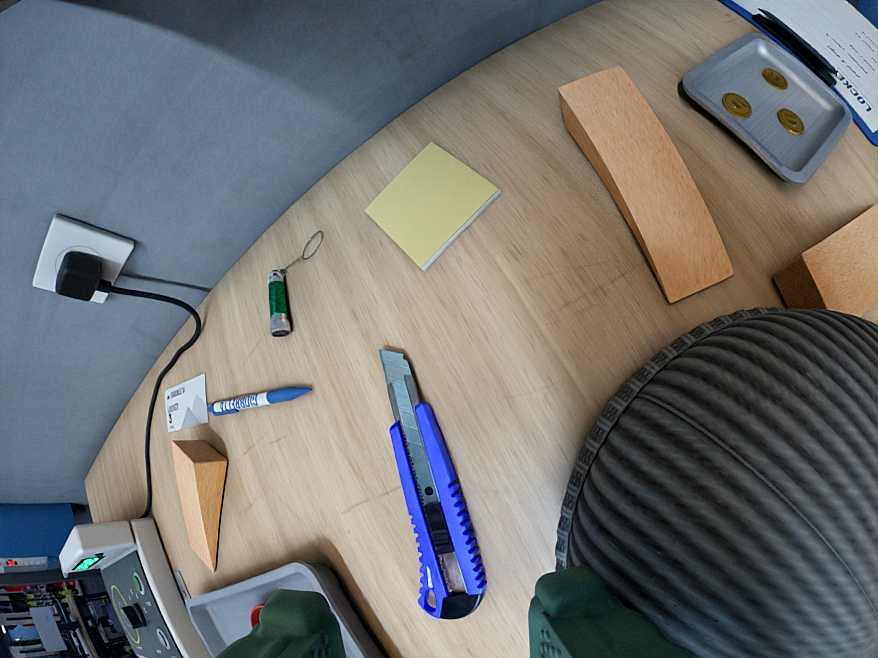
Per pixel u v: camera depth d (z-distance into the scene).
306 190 0.305
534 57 0.233
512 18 0.221
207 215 0.268
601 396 0.187
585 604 0.063
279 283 0.284
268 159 0.255
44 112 0.102
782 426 0.056
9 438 0.283
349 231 0.274
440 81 0.261
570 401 0.193
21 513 0.414
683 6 0.181
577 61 0.218
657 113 0.189
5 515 0.362
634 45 0.199
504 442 0.204
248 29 0.154
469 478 0.209
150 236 0.247
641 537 0.075
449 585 0.197
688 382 0.092
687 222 0.165
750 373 0.072
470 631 0.190
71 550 0.257
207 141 0.210
